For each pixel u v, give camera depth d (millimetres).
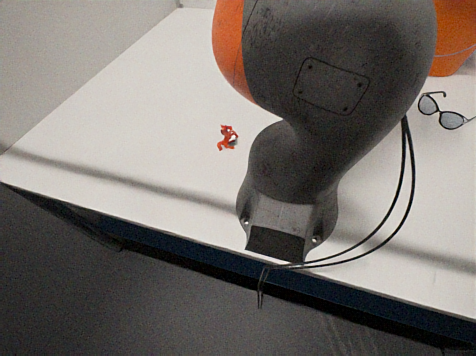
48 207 811
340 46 170
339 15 163
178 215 540
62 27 775
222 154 645
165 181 599
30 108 737
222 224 521
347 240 487
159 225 527
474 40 693
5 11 611
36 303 1110
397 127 676
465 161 593
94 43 898
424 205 525
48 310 1089
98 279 1163
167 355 969
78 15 817
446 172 575
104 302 1100
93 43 894
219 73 892
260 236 390
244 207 484
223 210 542
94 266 1203
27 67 704
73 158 663
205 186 584
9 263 1232
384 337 971
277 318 1030
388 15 159
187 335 1008
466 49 683
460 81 795
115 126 737
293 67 192
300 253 400
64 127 747
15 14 640
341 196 549
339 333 987
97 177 618
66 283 1159
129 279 1157
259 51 203
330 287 884
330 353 948
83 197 582
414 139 645
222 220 527
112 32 964
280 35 186
